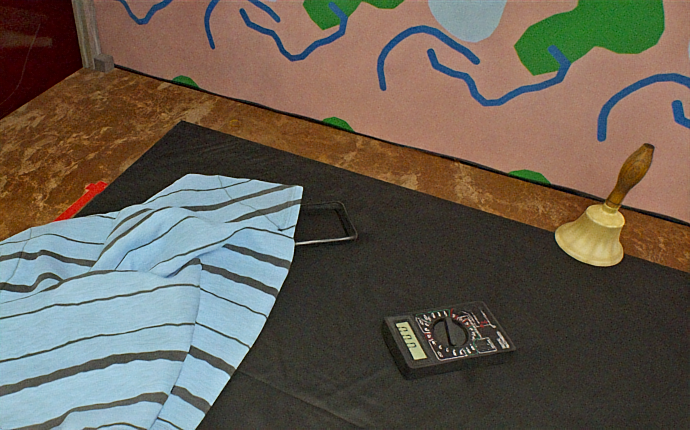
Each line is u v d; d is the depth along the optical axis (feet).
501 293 2.251
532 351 2.043
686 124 2.338
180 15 3.234
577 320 2.151
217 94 3.423
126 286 2.068
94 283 2.077
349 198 2.694
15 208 2.626
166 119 3.224
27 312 2.011
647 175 2.528
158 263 2.214
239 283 2.242
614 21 2.247
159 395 1.791
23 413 1.829
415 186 2.774
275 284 2.242
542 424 1.830
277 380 1.946
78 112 3.274
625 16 2.222
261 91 3.276
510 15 2.422
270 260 2.329
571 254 2.404
